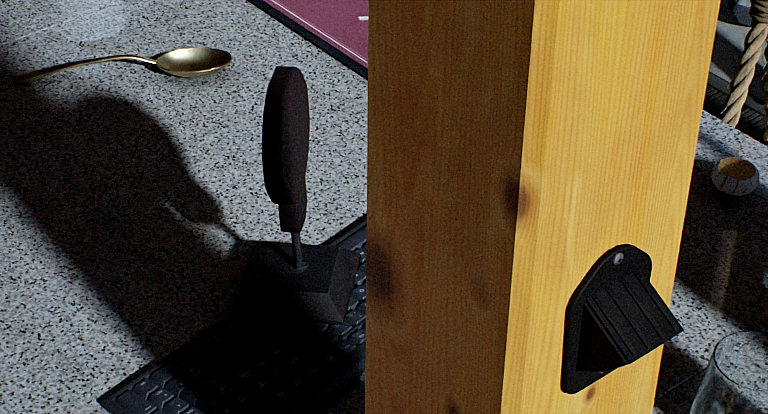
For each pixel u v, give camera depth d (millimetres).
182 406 1287
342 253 1424
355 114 1660
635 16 776
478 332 882
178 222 1507
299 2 1840
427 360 939
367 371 1005
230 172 1573
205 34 1787
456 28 787
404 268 918
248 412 1279
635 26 780
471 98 800
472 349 894
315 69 1730
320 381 1307
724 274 1455
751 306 1419
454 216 855
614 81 792
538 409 906
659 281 926
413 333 940
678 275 1453
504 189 808
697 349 1372
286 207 1342
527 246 820
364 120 1651
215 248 1476
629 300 880
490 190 819
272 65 1736
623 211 860
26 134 1622
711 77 3466
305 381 1305
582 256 855
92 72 1719
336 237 1492
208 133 1628
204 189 1550
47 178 1561
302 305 1371
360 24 1801
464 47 788
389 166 888
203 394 1299
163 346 1366
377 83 864
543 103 765
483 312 870
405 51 831
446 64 806
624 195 852
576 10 742
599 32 763
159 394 1300
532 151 783
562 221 824
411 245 902
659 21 792
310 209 1526
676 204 894
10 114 1651
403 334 950
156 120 1646
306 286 1380
